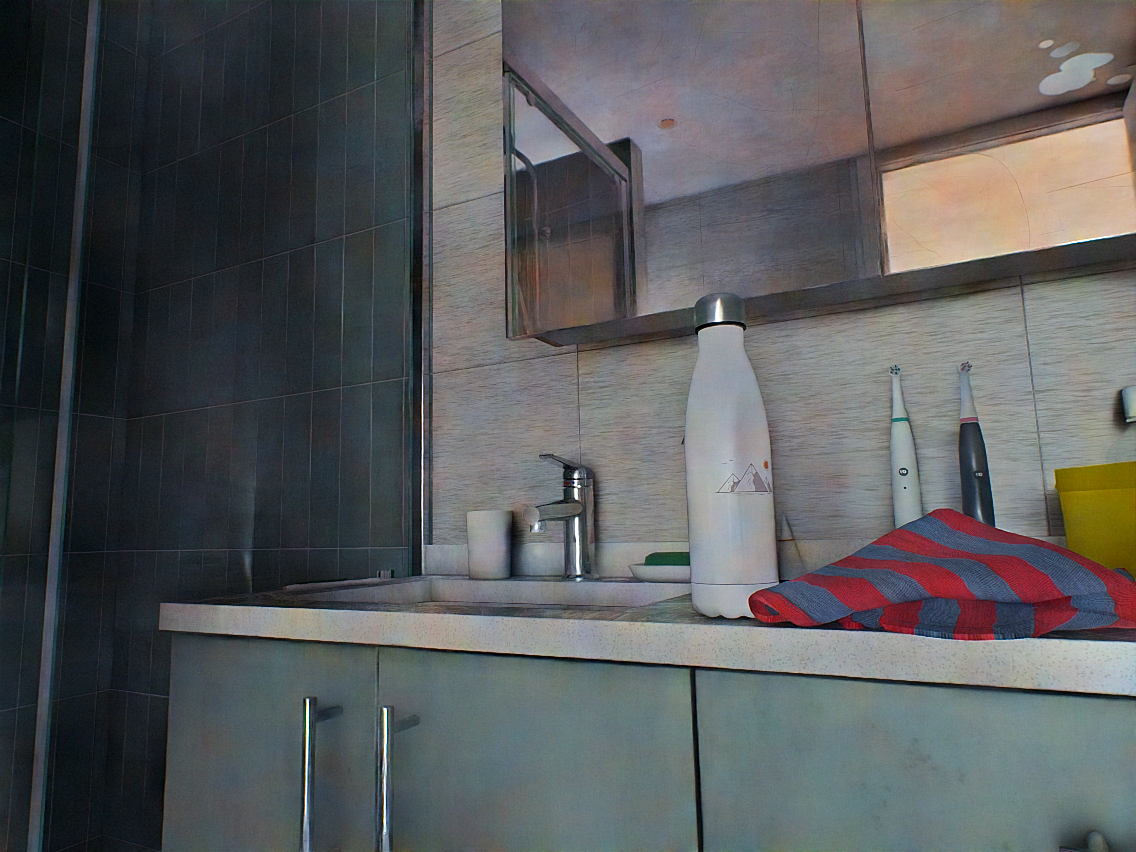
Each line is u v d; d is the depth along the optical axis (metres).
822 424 0.985
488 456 1.235
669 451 1.084
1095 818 0.433
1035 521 0.860
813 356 1.001
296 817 0.727
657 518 1.081
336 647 0.727
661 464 1.087
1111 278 0.851
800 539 0.982
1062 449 0.855
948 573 0.497
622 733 0.577
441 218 1.343
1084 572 0.482
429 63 1.394
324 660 0.733
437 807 0.650
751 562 0.572
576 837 0.586
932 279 0.903
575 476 1.059
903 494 0.839
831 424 0.980
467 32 1.363
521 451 1.205
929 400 0.927
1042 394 0.870
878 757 0.491
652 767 0.563
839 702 0.506
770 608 0.551
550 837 0.596
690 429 0.609
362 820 0.688
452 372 1.291
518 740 0.620
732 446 0.584
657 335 1.114
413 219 1.347
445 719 0.657
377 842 0.677
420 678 0.675
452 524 1.254
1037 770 0.449
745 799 0.528
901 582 0.499
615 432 1.129
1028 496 0.866
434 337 1.319
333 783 0.709
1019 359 0.886
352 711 0.708
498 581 1.063
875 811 0.488
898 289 0.939
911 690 0.486
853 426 0.967
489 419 1.243
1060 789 0.443
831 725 0.507
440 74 1.384
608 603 0.978
